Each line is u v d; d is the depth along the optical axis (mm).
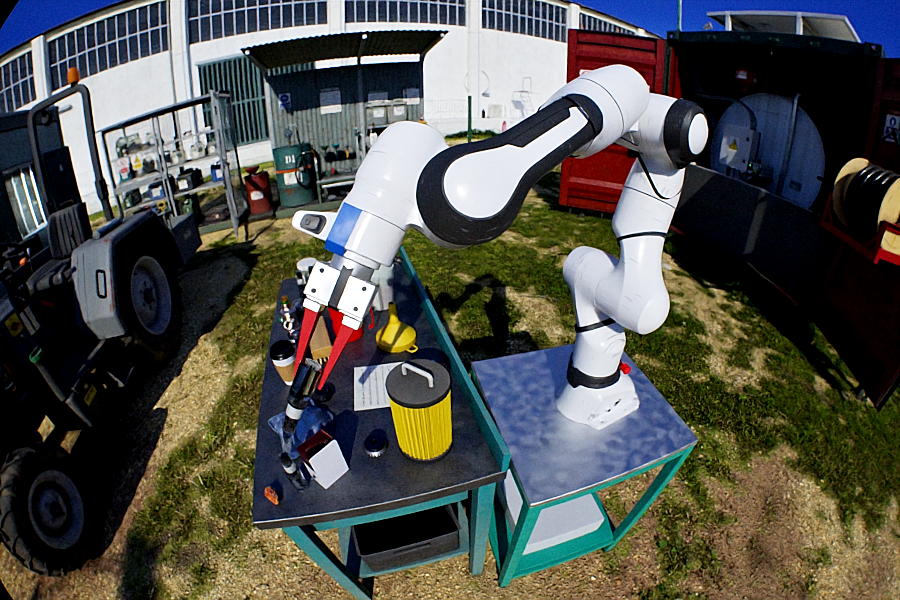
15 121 1689
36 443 727
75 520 785
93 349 1311
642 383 904
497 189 317
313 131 4857
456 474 633
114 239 1404
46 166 2446
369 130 5141
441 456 658
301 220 380
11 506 458
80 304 1289
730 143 3057
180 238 2462
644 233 579
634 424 785
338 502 568
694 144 441
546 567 994
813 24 1534
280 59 3807
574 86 406
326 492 583
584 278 683
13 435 735
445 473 635
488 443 686
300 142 4602
